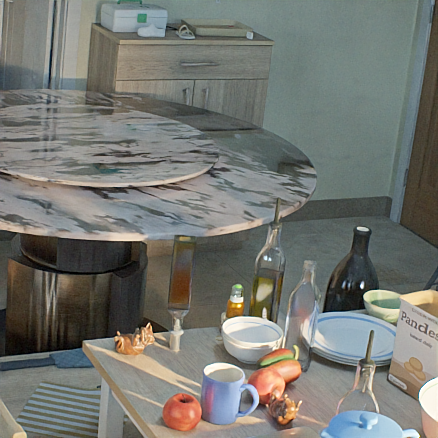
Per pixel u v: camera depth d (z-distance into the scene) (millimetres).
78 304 3659
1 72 5043
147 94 4519
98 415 2702
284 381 2305
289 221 5448
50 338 3696
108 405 2425
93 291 3659
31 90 4304
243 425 2170
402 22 5329
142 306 3797
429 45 5272
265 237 5218
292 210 3369
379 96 5425
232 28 4745
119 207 3199
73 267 3591
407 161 5488
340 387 2357
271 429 2166
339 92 5316
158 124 3929
